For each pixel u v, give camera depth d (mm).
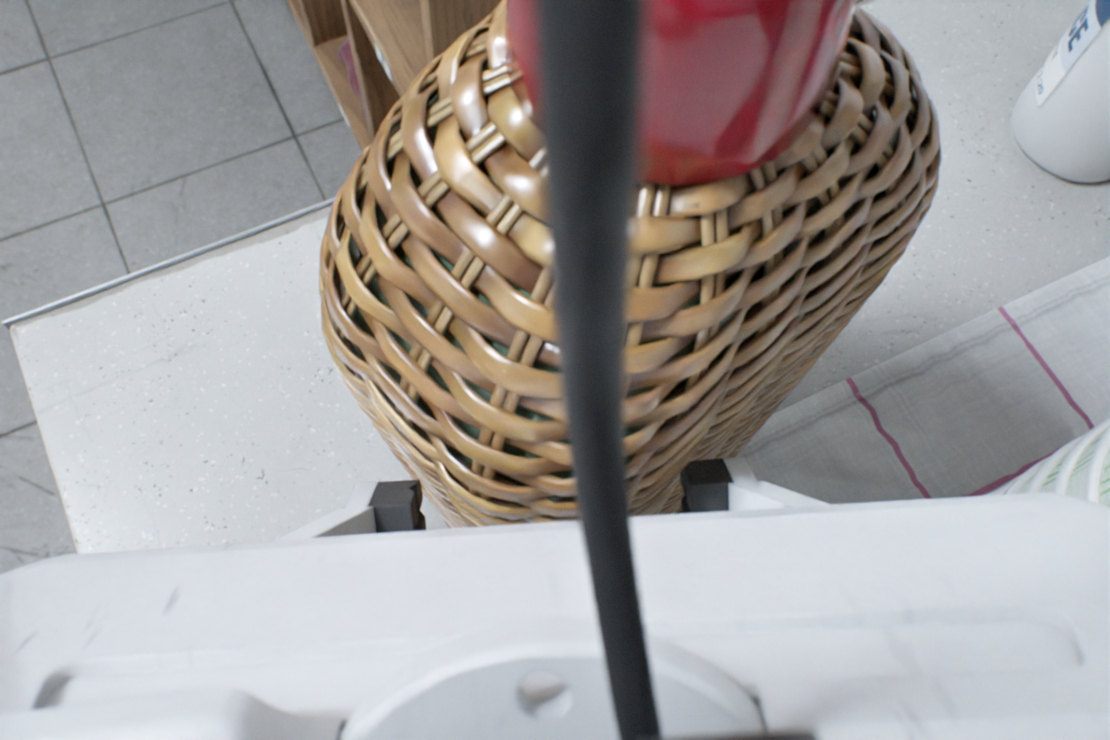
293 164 1520
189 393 393
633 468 188
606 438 73
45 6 1634
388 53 882
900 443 391
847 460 387
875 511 170
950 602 141
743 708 116
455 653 116
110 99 1561
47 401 390
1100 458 230
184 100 1564
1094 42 393
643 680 93
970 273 425
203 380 395
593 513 82
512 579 156
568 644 114
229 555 172
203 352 400
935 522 165
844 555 156
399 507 211
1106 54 390
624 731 95
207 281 414
